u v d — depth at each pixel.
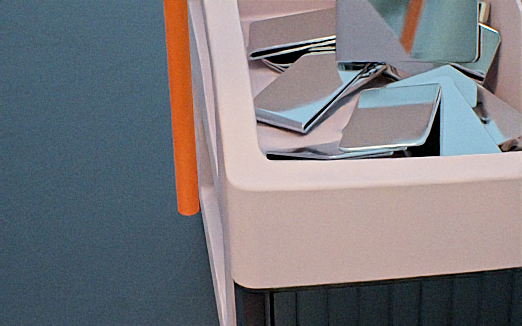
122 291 0.520
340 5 0.471
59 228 0.560
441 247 0.389
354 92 0.477
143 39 0.712
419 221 0.384
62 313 0.509
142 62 0.689
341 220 0.382
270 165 0.381
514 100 0.446
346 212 0.381
